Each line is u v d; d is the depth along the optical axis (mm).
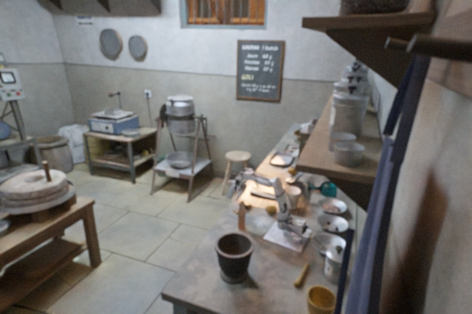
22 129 3146
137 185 3571
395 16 583
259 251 1207
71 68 4050
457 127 361
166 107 3313
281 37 2955
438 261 356
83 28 3765
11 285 1938
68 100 4203
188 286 1034
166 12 3302
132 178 3557
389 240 632
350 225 1397
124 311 1941
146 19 3416
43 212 1865
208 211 3046
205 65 3341
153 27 3418
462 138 341
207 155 3737
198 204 3172
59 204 2074
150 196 3319
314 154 823
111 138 3448
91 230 2172
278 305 969
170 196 3325
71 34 3861
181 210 3058
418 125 539
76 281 2175
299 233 1261
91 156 4021
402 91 424
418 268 422
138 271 2261
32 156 3683
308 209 1517
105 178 3726
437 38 197
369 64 692
